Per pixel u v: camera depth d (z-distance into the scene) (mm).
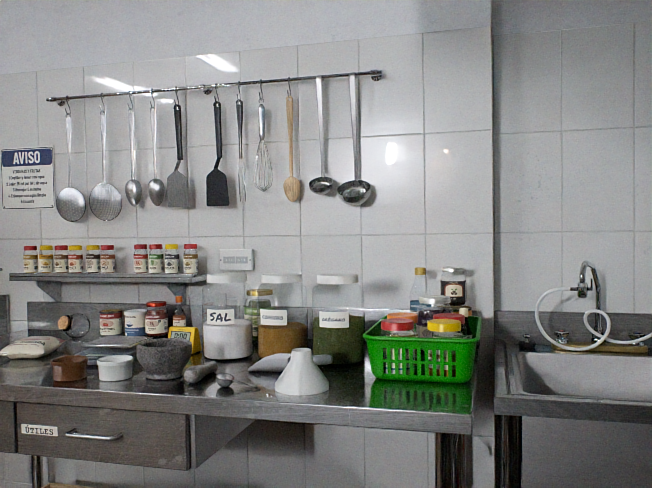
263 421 2066
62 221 2252
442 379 1387
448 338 1366
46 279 2110
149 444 1369
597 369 1712
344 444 1993
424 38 1881
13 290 2320
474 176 1854
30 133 2276
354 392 1331
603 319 1827
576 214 1874
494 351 1732
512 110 1914
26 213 2292
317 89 1915
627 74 1824
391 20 1909
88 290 2232
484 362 1865
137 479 2204
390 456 1954
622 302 1849
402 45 1899
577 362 1726
